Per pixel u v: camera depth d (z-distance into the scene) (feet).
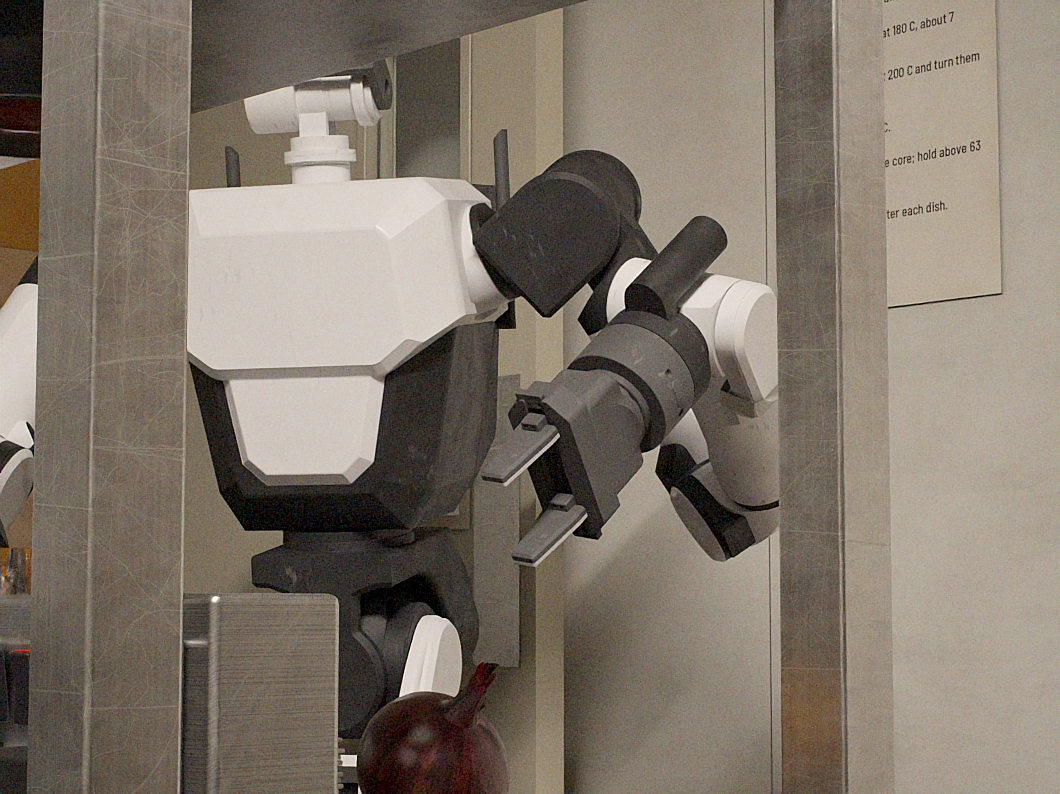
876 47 2.626
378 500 6.011
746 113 8.193
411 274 5.878
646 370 5.054
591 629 8.615
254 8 3.128
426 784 3.362
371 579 6.076
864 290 2.577
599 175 6.026
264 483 6.080
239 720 1.918
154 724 1.848
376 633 6.173
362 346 5.899
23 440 5.999
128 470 1.848
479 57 8.289
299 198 6.007
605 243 5.881
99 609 1.819
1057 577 7.075
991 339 7.322
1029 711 7.119
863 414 2.560
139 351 1.863
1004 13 7.369
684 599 8.263
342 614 6.108
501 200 6.429
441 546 6.507
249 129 9.315
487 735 3.450
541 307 5.961
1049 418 7.136
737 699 8.038
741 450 5.643
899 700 7.502
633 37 8.658
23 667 2.033
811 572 2.546
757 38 8.177
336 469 5.983
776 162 2.627
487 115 8.234
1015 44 7.328
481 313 6.249
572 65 8.905
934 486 7.453
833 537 2.525
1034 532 7.149
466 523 8.149
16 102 2.907
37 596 1.872
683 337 5.148
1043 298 7.182
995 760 7.202
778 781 7.870
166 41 1.905
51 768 1.838
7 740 2.088
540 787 7.830
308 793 1.965
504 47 8.191
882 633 2.556
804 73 2.603
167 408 1.879
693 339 5.162
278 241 5.940
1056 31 7.213
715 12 8.342
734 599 8.080
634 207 6.242
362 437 5.957
